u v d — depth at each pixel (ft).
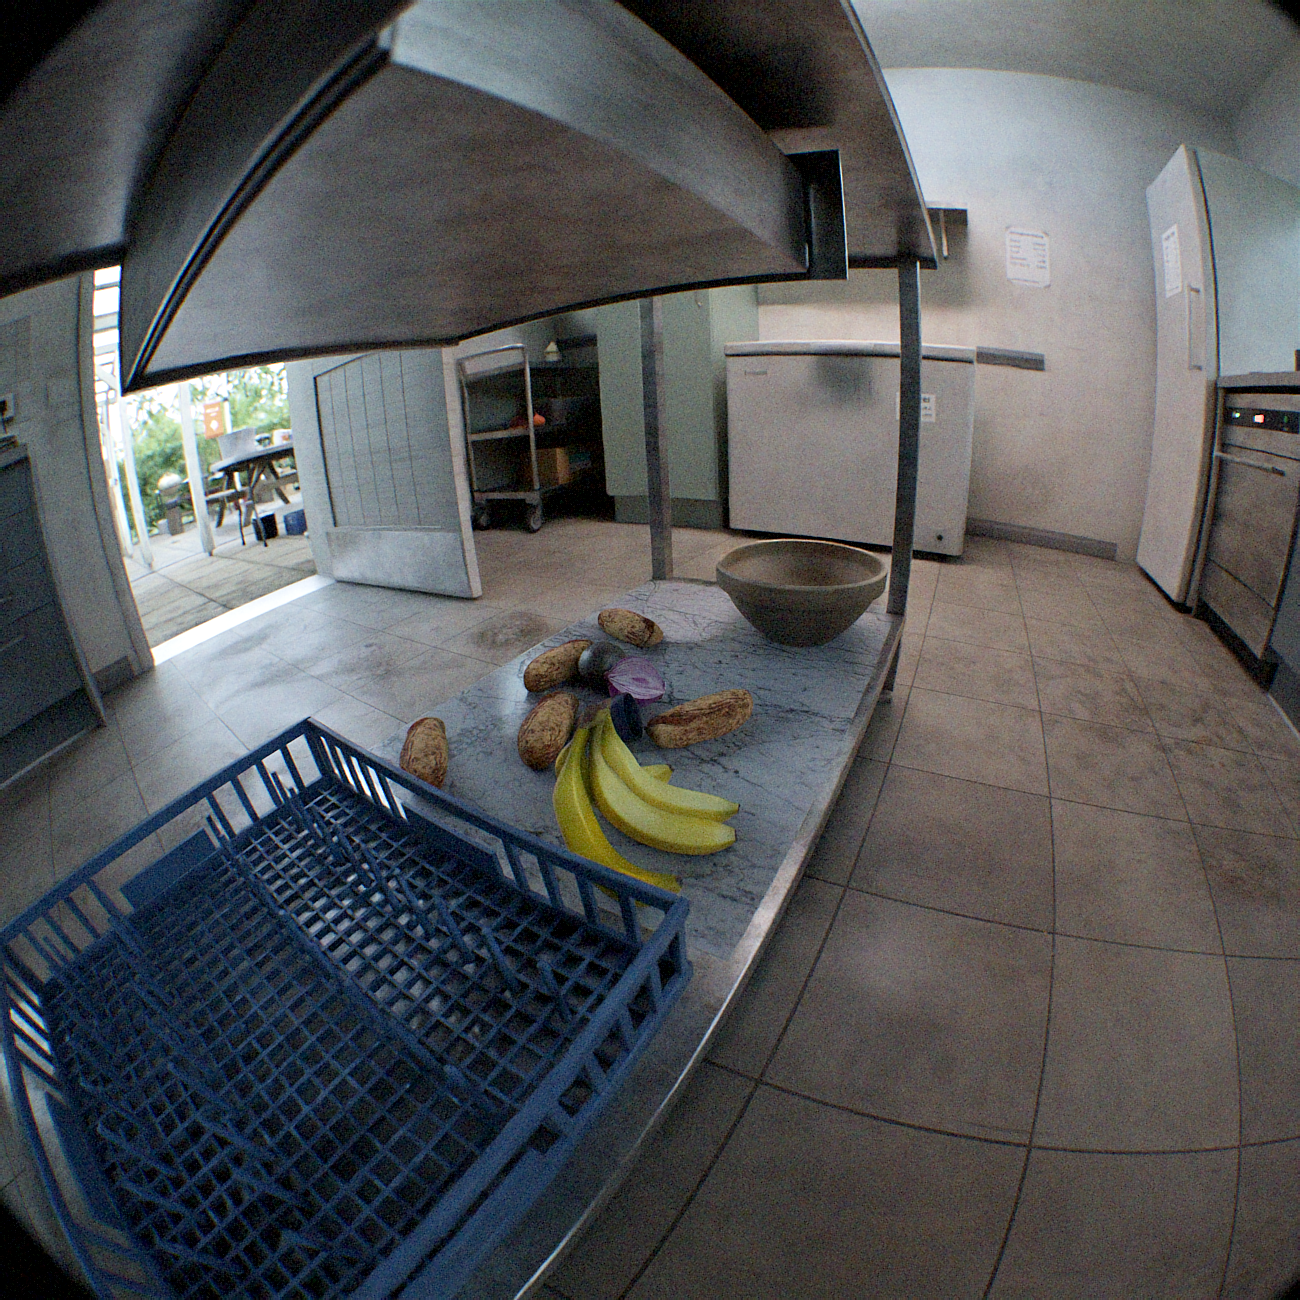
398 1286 0.401
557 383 10.116
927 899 2.077
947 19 3.107
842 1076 1.407
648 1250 0.880
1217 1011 1.131
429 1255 0.498
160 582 9.058
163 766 2.876
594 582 6.120
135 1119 0.438
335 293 0.986
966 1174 0.978
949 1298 0.588
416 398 4.978
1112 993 1.425
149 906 1.098
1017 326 6.204
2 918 1.126
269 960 1.094
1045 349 6.144
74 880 0.836
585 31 0.409
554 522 9.348
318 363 5.395
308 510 7.007
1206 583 4.339
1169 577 5.061
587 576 6.338
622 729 2.032
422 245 0.838
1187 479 4.477
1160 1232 0.470
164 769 2.845
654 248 1.113
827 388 6.246
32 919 0.644
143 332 0.663
